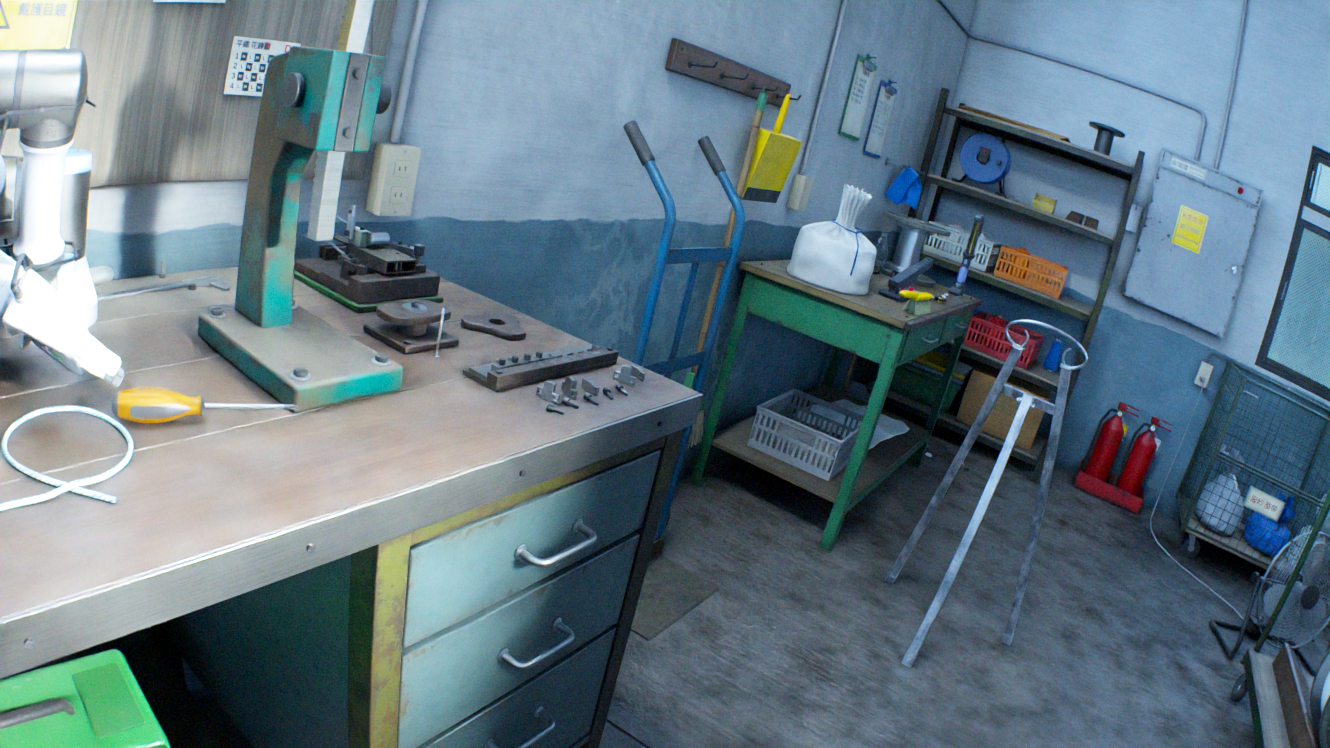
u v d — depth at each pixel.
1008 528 3.062
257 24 0.954
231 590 0.519
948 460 3.671
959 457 2.139
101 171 0.841
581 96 1.647
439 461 0.713
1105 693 2.036
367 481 0.647
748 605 2.161
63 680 0.788
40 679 0.768
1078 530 3.205
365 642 0.699
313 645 0.800
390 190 1.280
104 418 0.603
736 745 1.624
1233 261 3.171
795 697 1.821
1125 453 3.780
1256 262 3.208
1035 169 3.822
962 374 4.148
